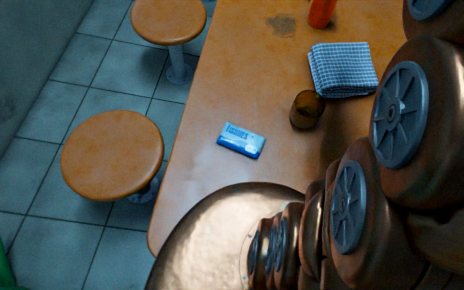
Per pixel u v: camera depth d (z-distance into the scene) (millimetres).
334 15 1072
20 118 1399
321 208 279
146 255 1265
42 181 1321
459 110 115
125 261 1241
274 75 906
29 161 1349
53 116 1461
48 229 1243
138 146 1033
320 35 1015
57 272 1181
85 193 933
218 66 885
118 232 1285
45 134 1416
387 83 170
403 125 145
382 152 161
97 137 1021
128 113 1078
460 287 161
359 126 878
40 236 1226
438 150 119
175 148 750
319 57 884
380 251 151
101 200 941
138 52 1715
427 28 147
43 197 1293
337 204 208
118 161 999
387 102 163
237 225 583
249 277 509
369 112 907
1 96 1270
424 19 146
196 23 1323
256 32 971
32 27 1373
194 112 804
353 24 1068
